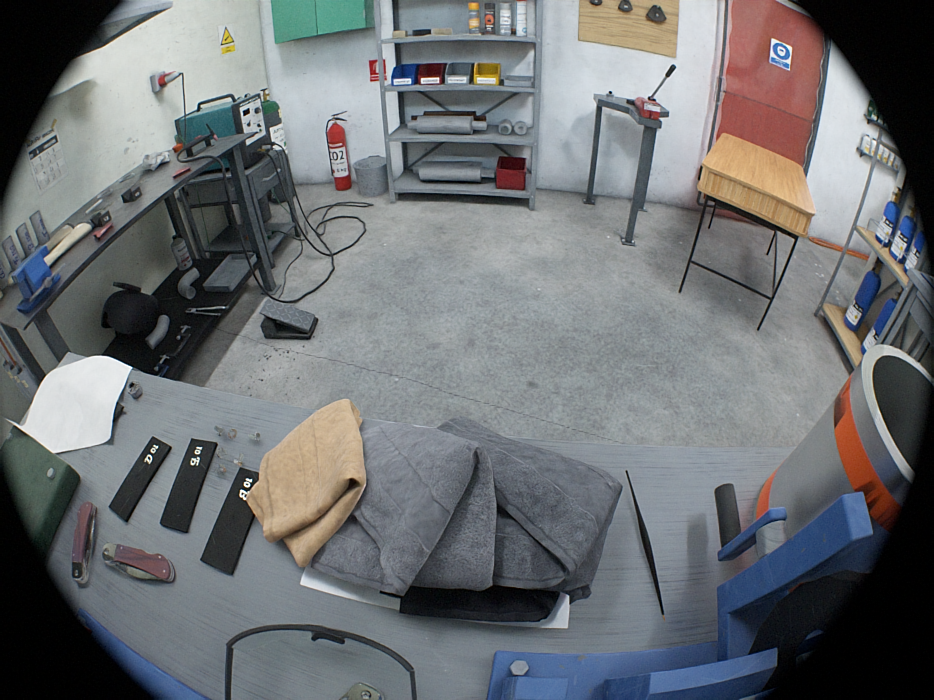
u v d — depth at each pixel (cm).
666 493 37.9
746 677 14.6
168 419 45.4
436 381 169.8
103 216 103.3
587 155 284.0
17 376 76.6
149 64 149.3
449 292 212.6
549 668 24.7
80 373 50.2
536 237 252.4
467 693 24.8
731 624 23.2
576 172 294.9
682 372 168.7
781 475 31.5
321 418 42.2
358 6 203.2
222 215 258.4
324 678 25.2
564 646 27.6
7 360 77.6
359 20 210.4
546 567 28.8
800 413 145.4
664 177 281.5
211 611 28.4
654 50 216.4
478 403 161.2
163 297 182.4
